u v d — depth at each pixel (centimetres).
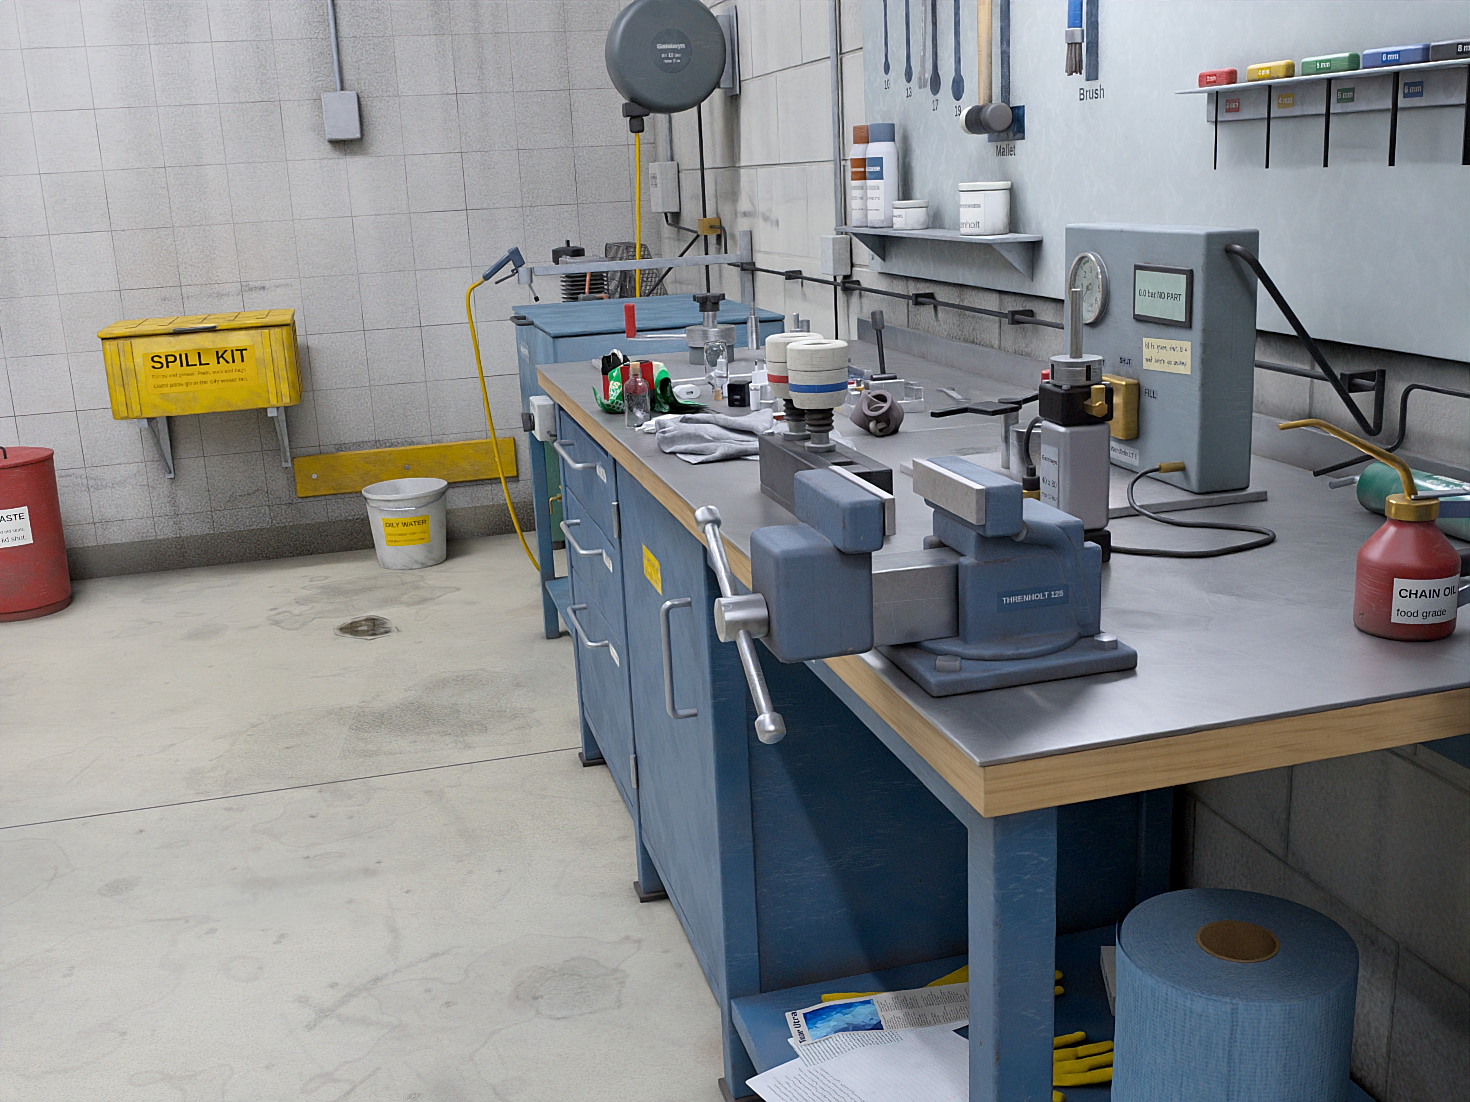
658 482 191.9
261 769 330.8
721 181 438.2
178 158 482.9
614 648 266.1
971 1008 108.6
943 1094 174.3
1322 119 164.6
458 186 509.1
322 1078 213.6
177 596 478.8
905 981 200.8
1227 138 182.9
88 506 501.0
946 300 281.9
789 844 197.1
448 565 501.9
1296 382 178.5
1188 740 98.3
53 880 280.2
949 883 205.4
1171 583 131.1
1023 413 222.4
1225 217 185.4
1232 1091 131.6
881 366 226.1
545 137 513.0
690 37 397.6
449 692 375.9
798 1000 197.4
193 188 486.3
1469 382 150.0
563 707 361.4
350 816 303.8
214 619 450.6
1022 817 100.9
